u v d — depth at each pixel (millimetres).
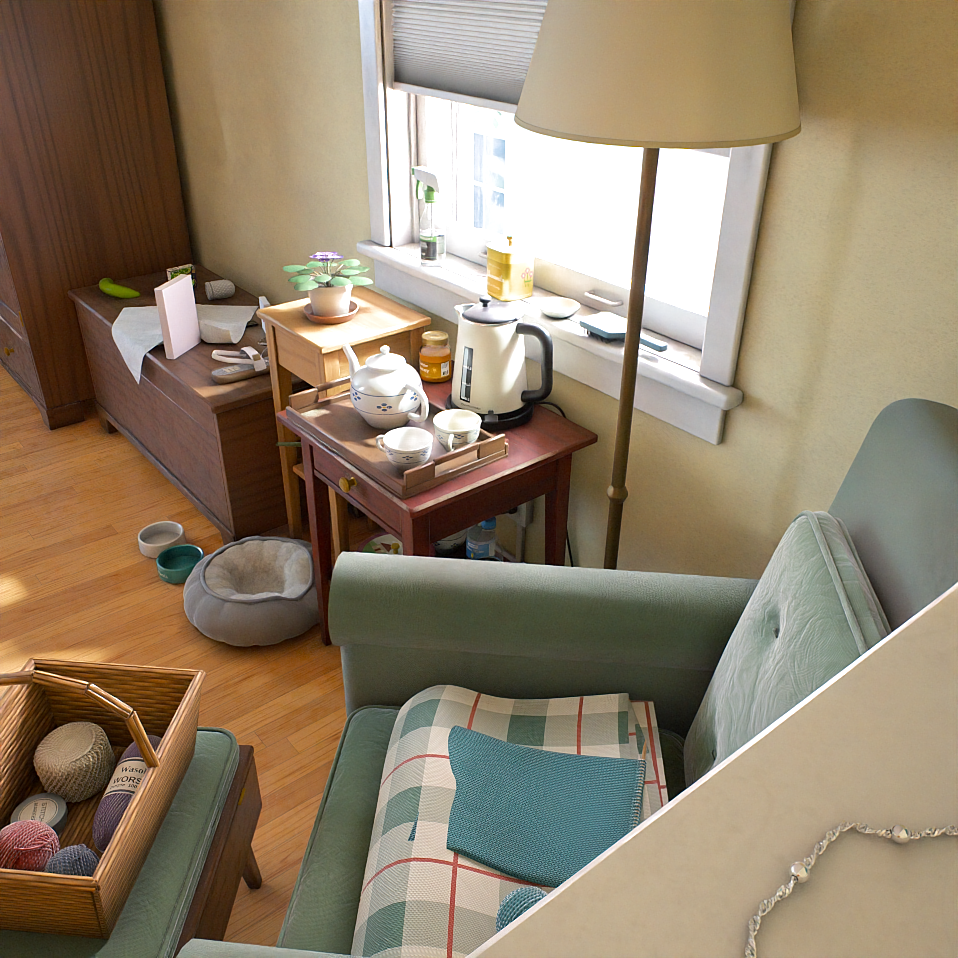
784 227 1379
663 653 1331
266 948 886
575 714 1290
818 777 176
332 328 2006
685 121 1069
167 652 2137
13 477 2821
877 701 193
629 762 1199
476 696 1315
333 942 1080
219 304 2768
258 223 2758
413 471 1575
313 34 2203
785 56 1111
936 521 979
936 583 948
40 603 2291
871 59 1200
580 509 1982
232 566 2250
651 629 1323
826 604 994
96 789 1295
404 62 1998
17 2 2546
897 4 1154
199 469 2439
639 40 1054
